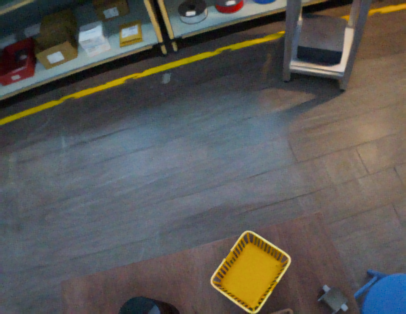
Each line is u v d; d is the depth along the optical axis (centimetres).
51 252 179.3
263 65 215.0
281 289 84.8
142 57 236.6
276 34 226.0
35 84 223.3
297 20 208.7
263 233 92.4
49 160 208.6
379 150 175.0
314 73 190.0
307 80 203.9
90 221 184.2
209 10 225.1
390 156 172.3
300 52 189.4
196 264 91.5
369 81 196.3
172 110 210.0
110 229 180.1
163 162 193.9
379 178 168.0
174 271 91.6
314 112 192.6
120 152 202.0
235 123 198.0
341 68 185.6
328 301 78.8
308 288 83.7
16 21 253.3
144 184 189.3
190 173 187.8
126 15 238.0
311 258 87.1
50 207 192.6
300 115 193.2
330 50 180.6
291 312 79.8
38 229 187.2
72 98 230.0
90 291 92.6
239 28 234.4
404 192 162.2
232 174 183.3
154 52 236.9
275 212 169.6
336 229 160.3
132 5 242.6
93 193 192.1
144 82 225.0
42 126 223.0
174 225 175.4
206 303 86.3
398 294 103.4
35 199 196.9
